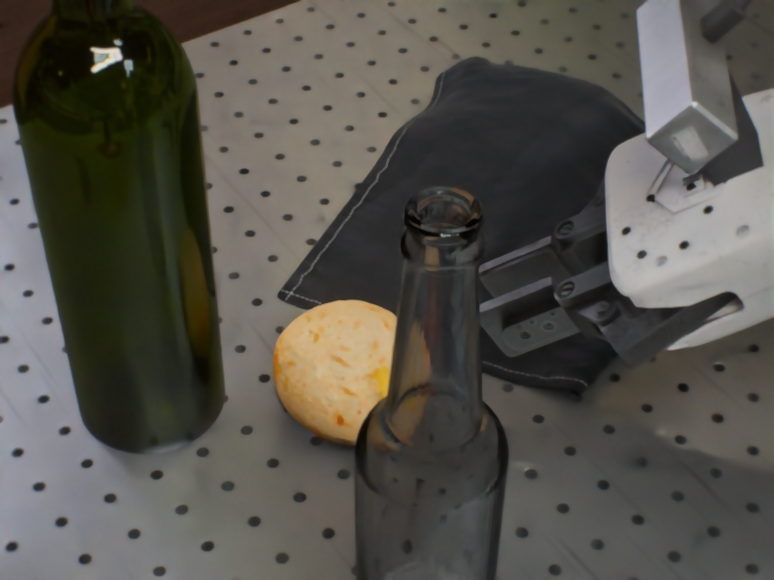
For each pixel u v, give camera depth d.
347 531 0.667
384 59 0.940
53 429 0.710
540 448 0.704
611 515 0.675
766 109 0.606
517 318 0.639
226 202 0.835
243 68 0.931
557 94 0.853
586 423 0.716
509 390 0.738
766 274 0.569
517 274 0.660
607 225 0.618
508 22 0.972
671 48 0.557
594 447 0.705
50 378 0.734
